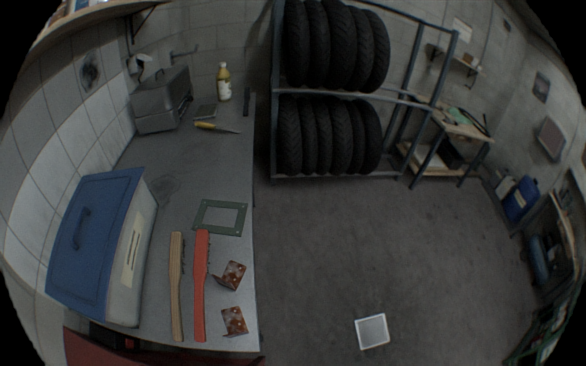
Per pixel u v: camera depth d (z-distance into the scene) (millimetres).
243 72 1371
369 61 854
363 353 933
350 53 817
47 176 231
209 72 1314
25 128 112
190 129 733
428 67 1372
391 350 931
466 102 1650
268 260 1308
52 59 125
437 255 1378
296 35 752
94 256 247
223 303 364
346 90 1164
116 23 348
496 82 1363
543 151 1103
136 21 468
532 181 1234
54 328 132
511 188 1629
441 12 914
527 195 1276
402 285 1226
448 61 938
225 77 799
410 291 1194
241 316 350
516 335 715
